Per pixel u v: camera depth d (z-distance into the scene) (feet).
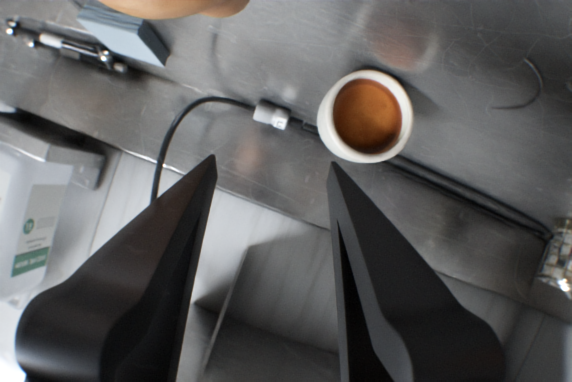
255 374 1.189
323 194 1.600
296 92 1.072
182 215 0.279
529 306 1.660
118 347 0.182
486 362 0.166
